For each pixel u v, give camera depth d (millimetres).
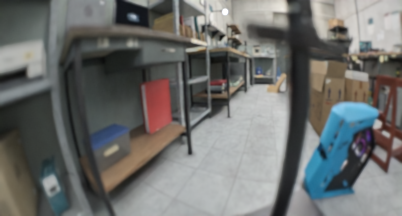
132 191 755
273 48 4540
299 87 308
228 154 1136
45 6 337
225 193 755
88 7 525
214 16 3153
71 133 644
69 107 590
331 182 480
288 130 355
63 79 576
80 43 341
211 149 1233
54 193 297
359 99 743
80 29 310
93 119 838
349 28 2178
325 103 990
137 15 1022
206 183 850
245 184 798
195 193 774
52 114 497
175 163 1066
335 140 450
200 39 1669
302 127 318
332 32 3211
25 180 199
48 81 277
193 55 2018
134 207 640
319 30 3502
